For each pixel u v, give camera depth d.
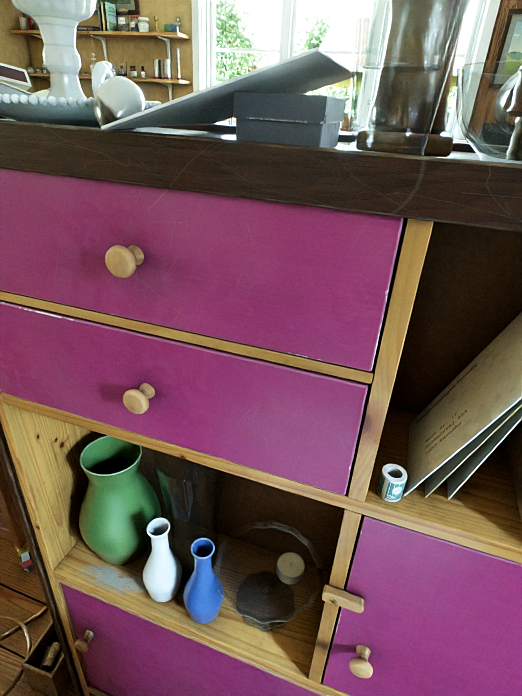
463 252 0.422
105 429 0.475
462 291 0.439
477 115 2.984
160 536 0.582
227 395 0.392
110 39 3.588
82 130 0.318
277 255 0.316
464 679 0.462
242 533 0.734
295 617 0.636
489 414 0.352
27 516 0.628
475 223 0.259
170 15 3.357
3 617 1.021
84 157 0.327
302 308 0.328
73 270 0.387
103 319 0.403
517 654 0.419
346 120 3.197
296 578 0.593
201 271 0.343
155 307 0.375
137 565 0.694
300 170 0.279
